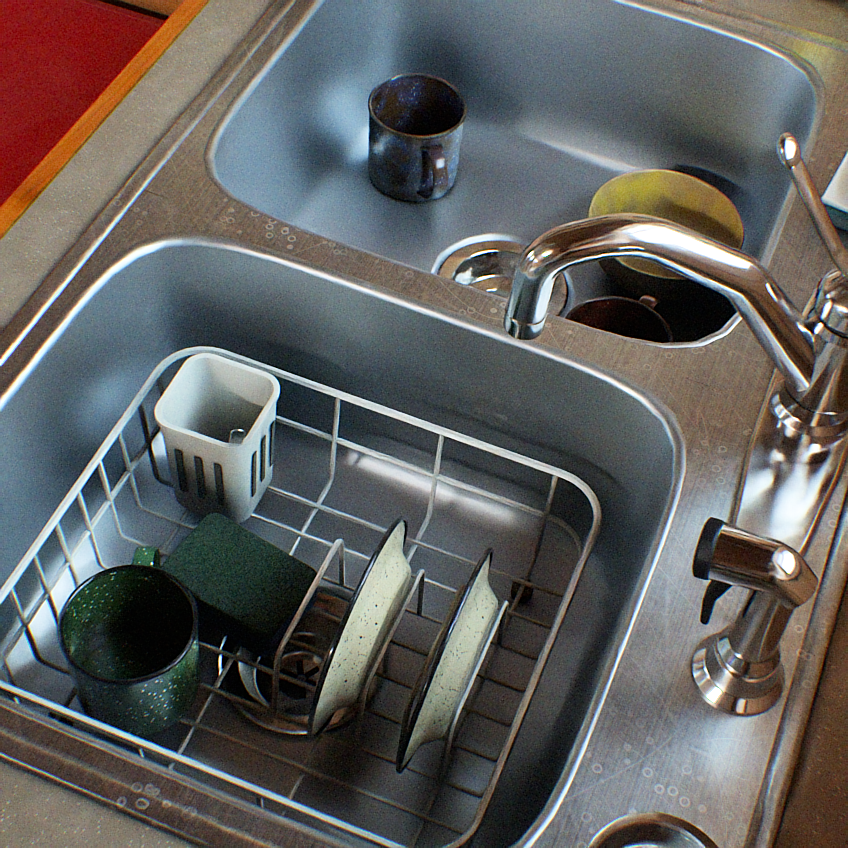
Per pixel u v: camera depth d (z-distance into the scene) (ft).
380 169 4.395
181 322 3.626
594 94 4.407
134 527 3.647
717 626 2.893
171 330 3.632
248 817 2.580
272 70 3.885
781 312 2.886
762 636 2.644
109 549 3.597
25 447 3.256
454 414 3.567
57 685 3.373
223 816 2.578
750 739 2.746
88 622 3.261
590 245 2.675
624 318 3.951
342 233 4.346
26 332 3.230
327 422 3.760
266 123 3.953
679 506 3.068
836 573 2.987
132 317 3.511
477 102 4.578
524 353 3.337
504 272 4.399
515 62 4.435
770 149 4.236
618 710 2.763
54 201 3.507
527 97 4.504
